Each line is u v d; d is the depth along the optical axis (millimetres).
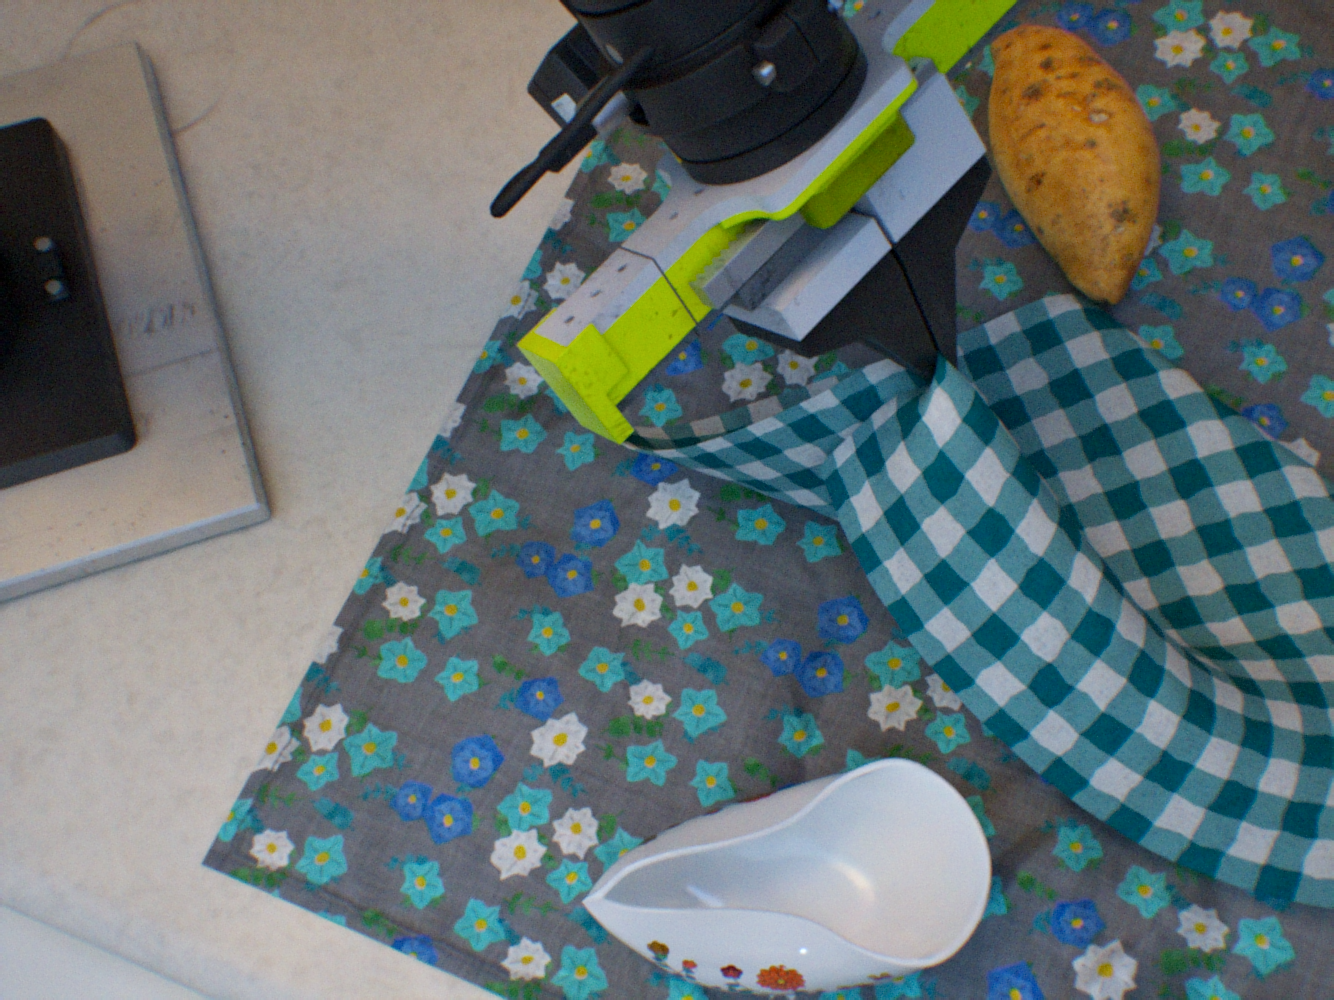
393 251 743
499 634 674
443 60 777
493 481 699
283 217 753
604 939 629
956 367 573
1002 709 596
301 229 750
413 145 762
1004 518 570
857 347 709
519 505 694
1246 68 743
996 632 584
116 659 684
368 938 637
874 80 502
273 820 654
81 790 665
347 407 717
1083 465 678
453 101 769
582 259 733
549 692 664
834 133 495
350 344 728
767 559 678
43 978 660
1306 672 632
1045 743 597
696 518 685
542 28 780
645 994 621
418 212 749
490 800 650
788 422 602
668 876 620
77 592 695
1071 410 683
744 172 500
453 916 635
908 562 587
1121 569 665
